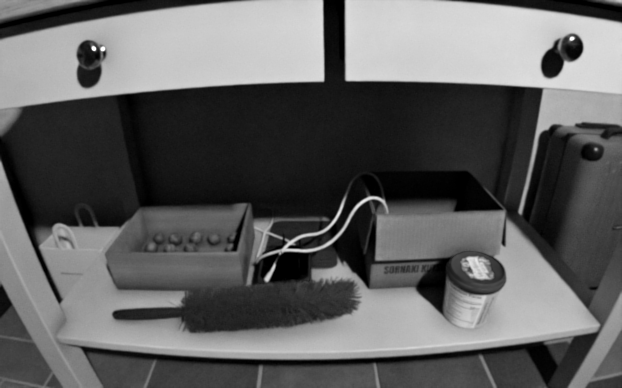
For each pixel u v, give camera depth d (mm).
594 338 606
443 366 846
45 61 389
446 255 688
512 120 952
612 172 791
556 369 721
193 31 379
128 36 380
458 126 1006
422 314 676
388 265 724
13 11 338
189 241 923
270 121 1015
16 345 887
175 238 892
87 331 637
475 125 1003
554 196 936
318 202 1123
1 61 386
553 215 941
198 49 389
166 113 1005
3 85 400
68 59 389
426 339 617
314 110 999
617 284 556
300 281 649
